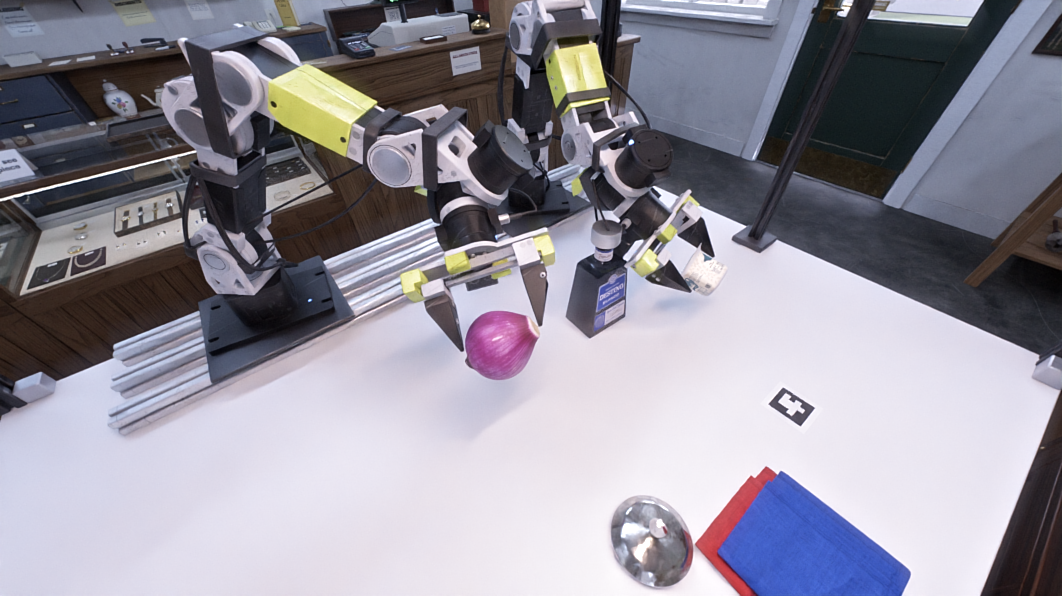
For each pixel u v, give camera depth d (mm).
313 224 1690
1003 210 2081
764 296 642
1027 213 1946
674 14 2908
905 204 2393
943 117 2093
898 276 1965
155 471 471
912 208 2365
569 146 531
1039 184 1945
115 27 2836
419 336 613
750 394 510
